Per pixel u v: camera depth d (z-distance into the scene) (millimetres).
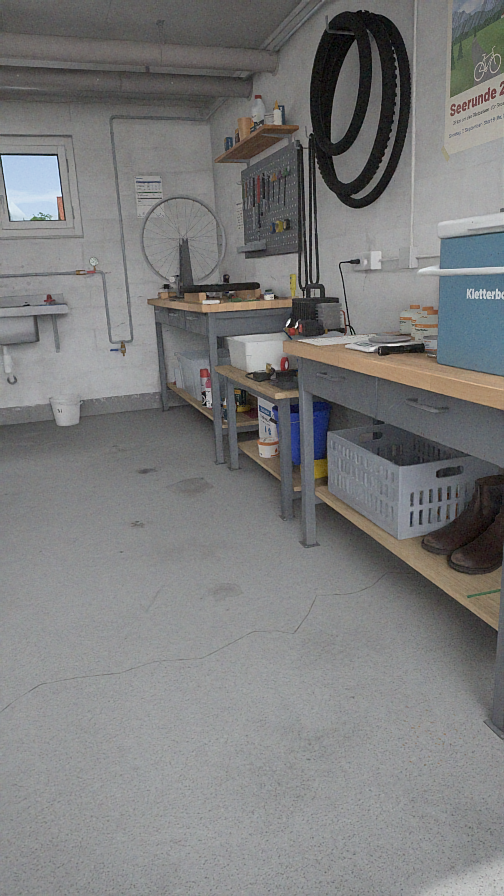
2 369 4627
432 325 1893
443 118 2135
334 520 2590
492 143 1928
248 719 1452
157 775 1301
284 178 3436
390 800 1211
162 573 2197
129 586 2115
